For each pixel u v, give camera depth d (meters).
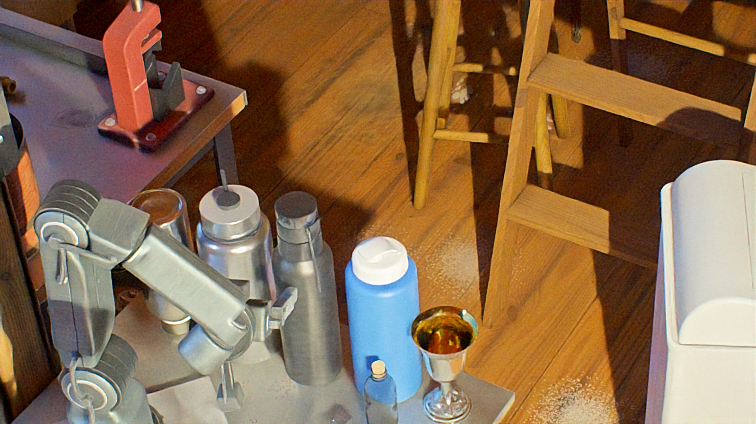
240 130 3.700
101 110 2.368
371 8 4.036
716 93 3.714
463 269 3.325
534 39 2.924
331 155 3.618
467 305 3.248
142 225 1.637
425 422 2.000
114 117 2.331
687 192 2.460
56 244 1.610
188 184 3.568
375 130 3.676
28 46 2.489
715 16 3.938
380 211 3.470
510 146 3.026
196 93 2.364
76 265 1.636
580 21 3.869
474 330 1.929
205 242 1.967
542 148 3.314
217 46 3.948
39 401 2.057
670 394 2.365
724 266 2.303
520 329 3.191
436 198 3.492
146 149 2.288
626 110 2.865
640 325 3.183
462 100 3.741
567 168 3.545
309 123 3.706
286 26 3.996
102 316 1.723
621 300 3.236
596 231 3.010
